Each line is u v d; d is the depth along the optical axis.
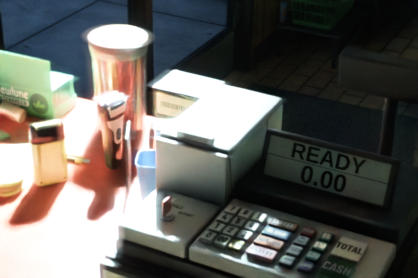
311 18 4.555
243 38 4.352
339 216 1.323
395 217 1.313
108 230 1.579
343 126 3.907
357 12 4.653
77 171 1.756
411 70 1.321
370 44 4.751
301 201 1.347
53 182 1.708
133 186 1.710
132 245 1.322
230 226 1.309
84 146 1.844
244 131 1.398
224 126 1.411
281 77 4.367
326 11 4.647
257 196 1.378
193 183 1.386
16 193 1.673
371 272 1.233
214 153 1.345
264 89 4.225
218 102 1.486
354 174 1.334
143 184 1.603
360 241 1.298
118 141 1.730
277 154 1.383
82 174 1.746
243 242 1.274
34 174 1.693
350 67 1.366
